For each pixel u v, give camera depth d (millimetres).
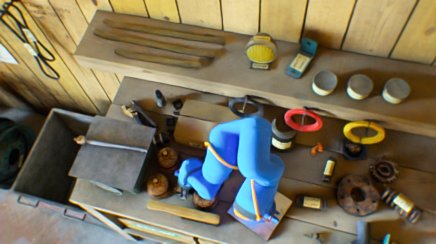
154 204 1568
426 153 1643
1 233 2519
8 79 2476
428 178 1595
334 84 1276
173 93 1879
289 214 1575
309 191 1611
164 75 1414
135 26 1496
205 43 1442
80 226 2497
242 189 1209
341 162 1656
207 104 1713
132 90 1906
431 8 1123
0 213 2580
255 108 1806
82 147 1596
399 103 1268
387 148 1667
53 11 1667
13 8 1732
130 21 1520
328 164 1624
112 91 2208
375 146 1675
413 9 1150
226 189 1643
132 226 2066
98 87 2213
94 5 1548
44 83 2375
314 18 1284
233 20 1400
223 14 1387
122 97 1893
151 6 1458
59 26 1759
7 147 2415
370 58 1354
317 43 1324
